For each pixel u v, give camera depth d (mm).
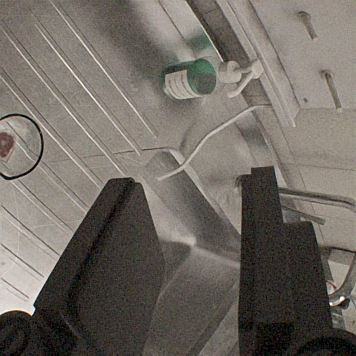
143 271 68
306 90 485
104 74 467
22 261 406
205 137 583
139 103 517
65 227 450
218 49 544
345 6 317
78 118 446
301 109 555
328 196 544
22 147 393
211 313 777
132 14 482
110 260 53
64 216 450
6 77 362
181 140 587
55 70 412
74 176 455
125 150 510
